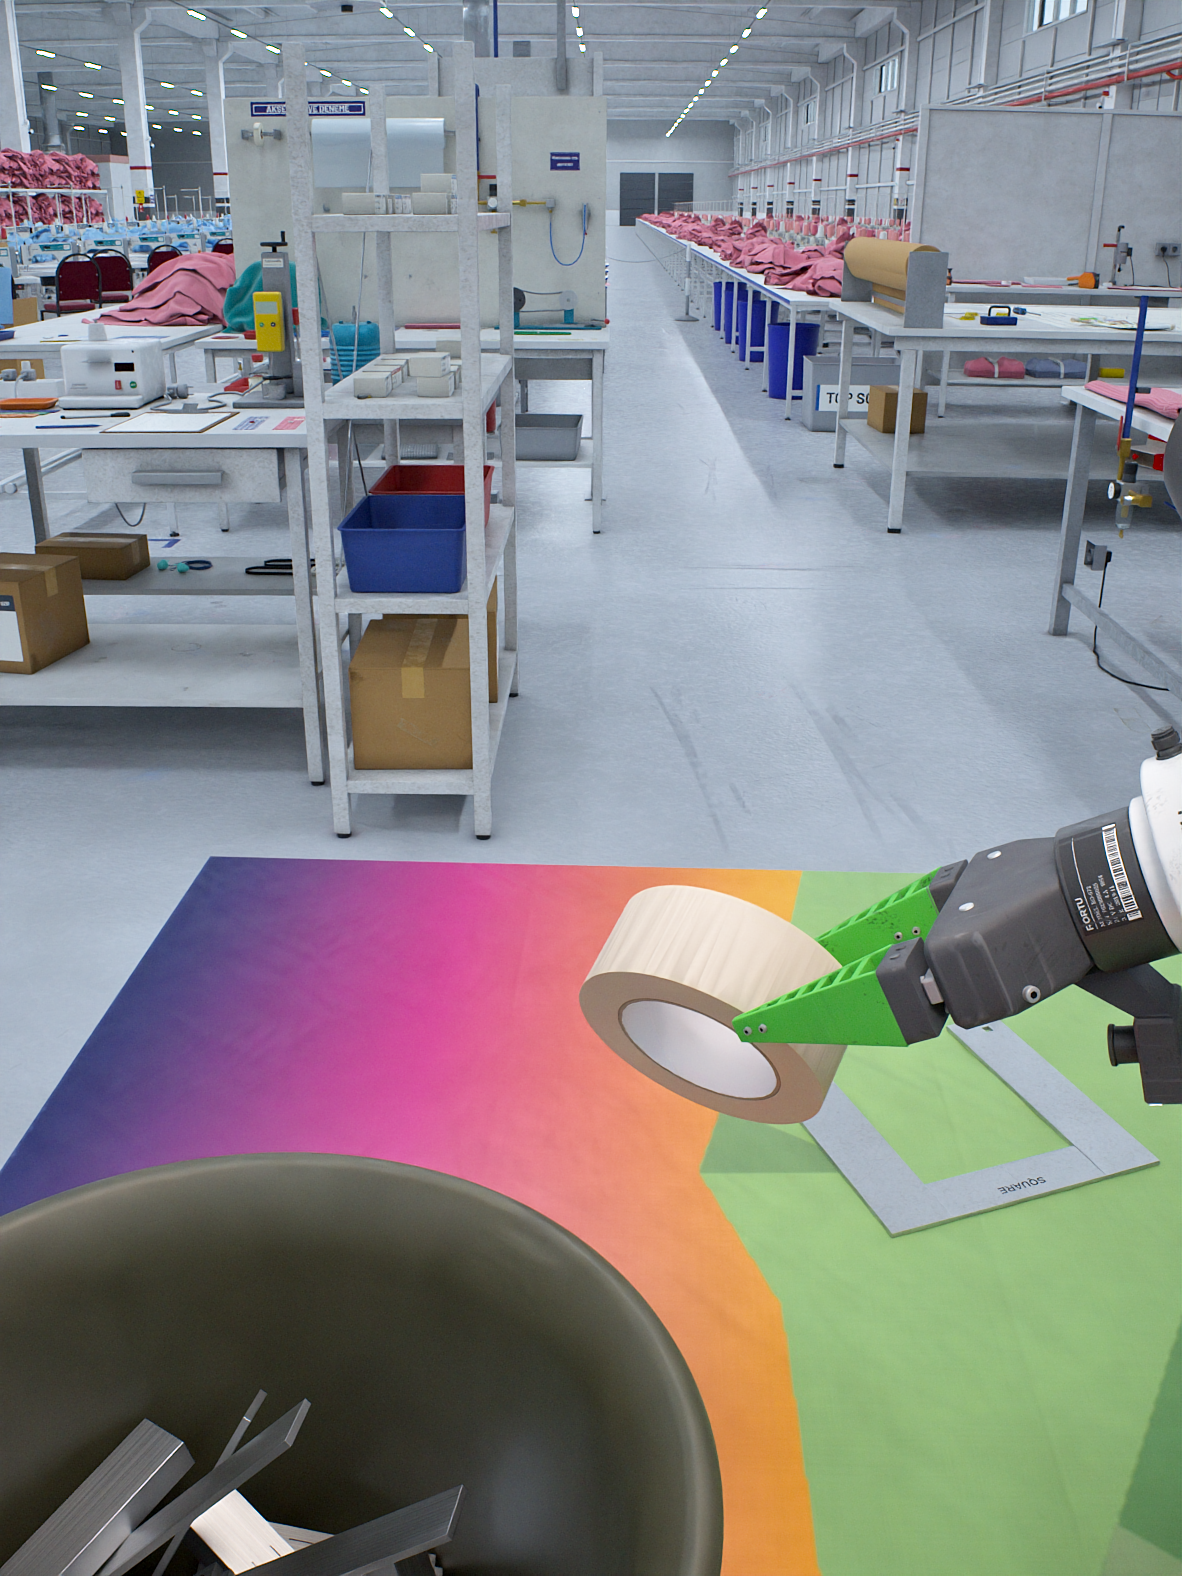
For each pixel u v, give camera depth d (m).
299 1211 0.557
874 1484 0.692
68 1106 0.983
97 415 3.240
